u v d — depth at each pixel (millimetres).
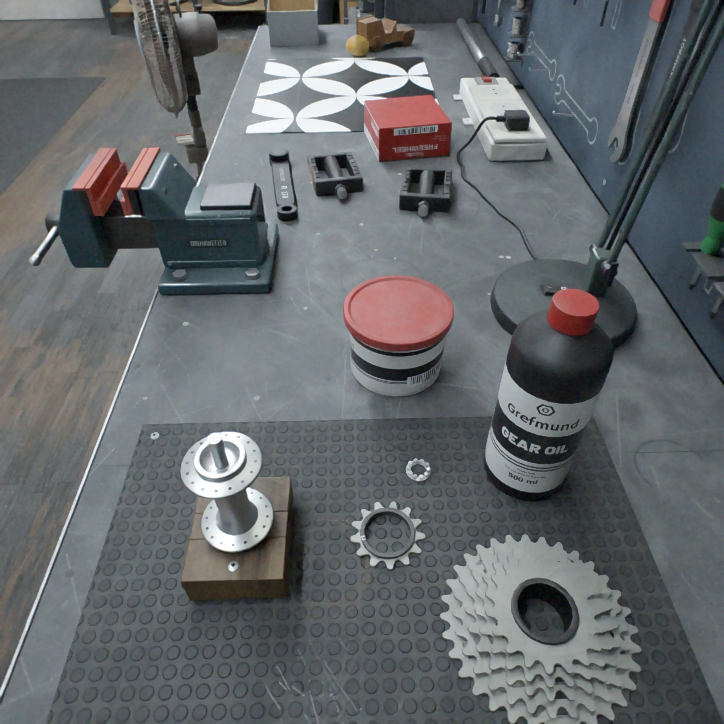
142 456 502
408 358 519
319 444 511
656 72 661
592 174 840
